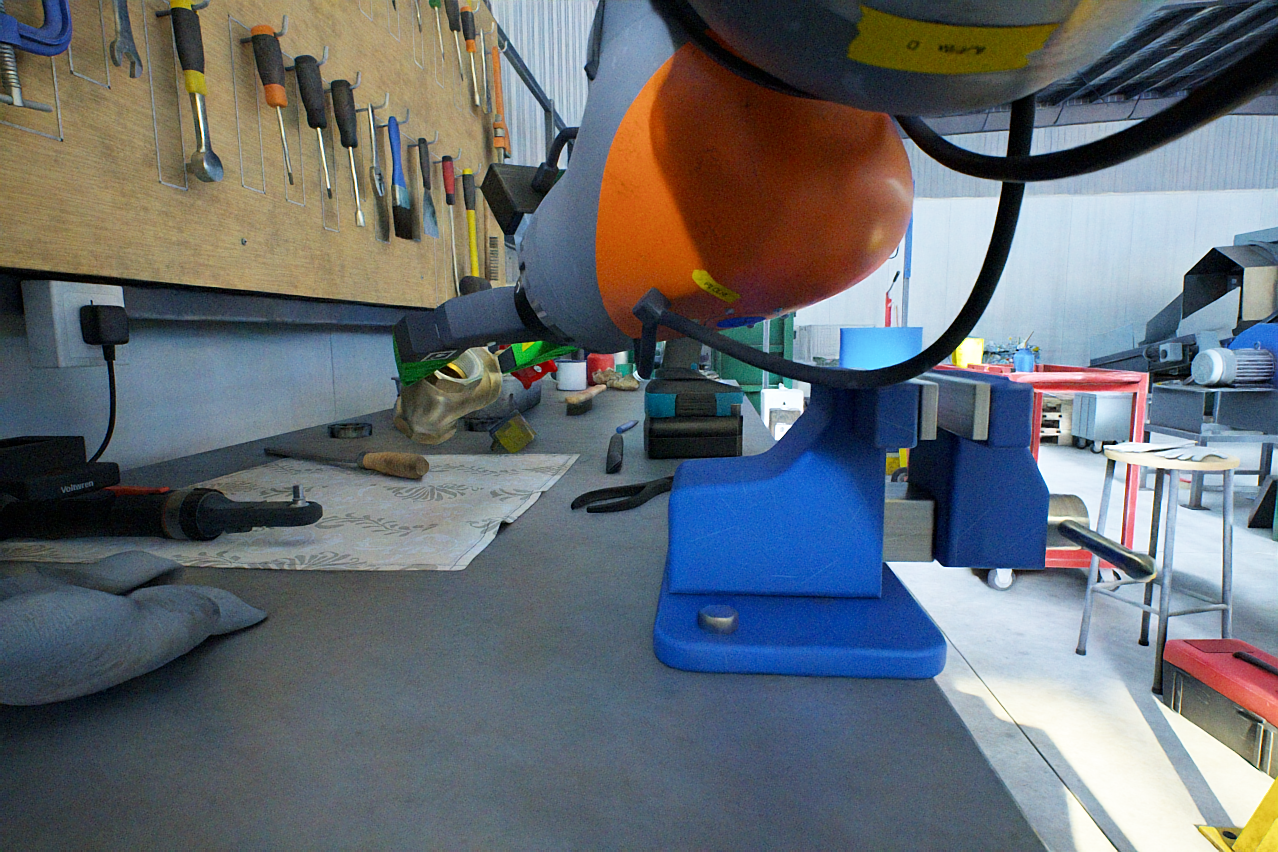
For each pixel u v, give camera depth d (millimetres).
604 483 700
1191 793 1534
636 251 300
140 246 776
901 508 360
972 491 340
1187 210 11268
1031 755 1673
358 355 1628
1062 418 6139
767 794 225
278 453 872
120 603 290
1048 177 177
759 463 392
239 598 373
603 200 302
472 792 227
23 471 585
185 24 787
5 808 222
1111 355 8629
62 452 620
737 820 213
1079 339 11659
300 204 1080
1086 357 11686
